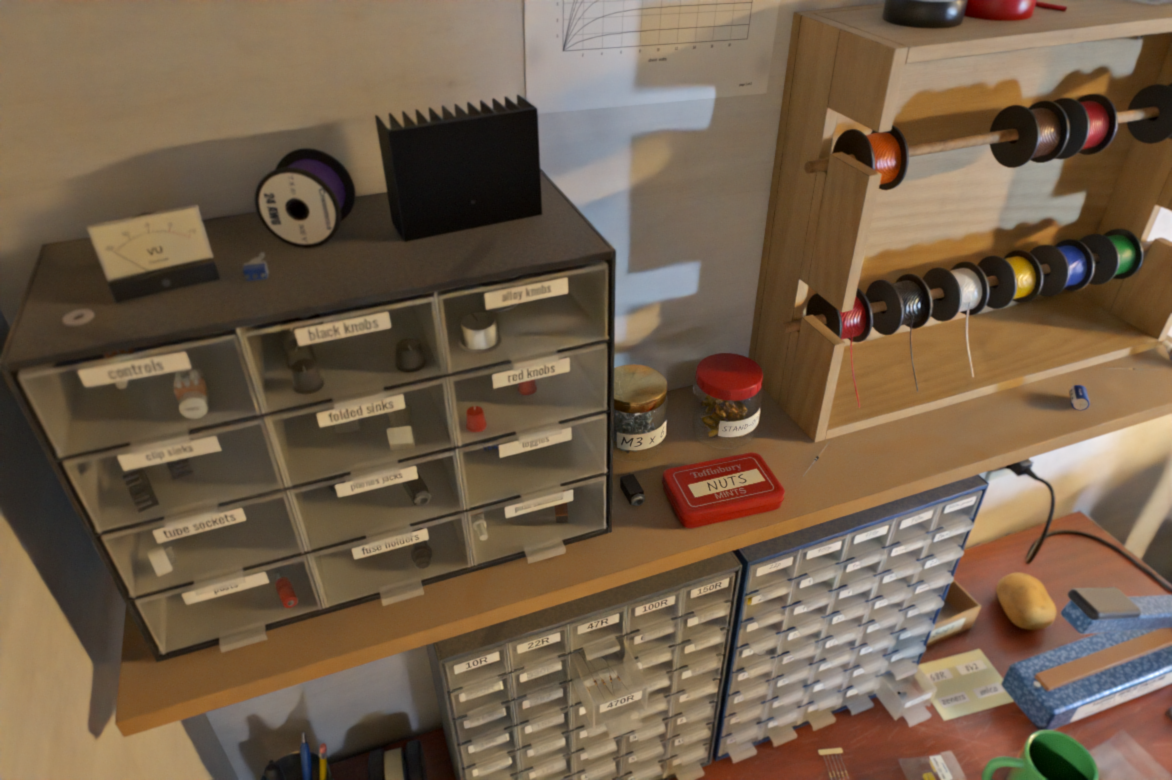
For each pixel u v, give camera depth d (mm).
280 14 534
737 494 694
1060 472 1250
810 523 711
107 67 516
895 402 809
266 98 559
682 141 694
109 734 591
